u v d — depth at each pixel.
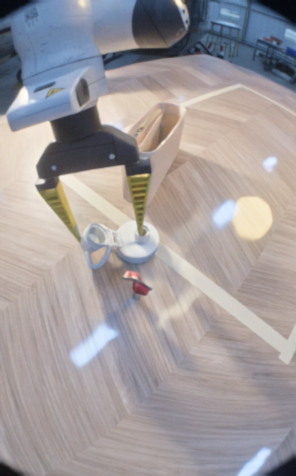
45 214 0.430
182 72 0.914
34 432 0.226
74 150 0.253
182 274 0.377
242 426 0.244
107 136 0.243
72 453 0.215
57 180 0.299
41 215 0.428
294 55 3.495
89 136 0.242
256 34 7.028
